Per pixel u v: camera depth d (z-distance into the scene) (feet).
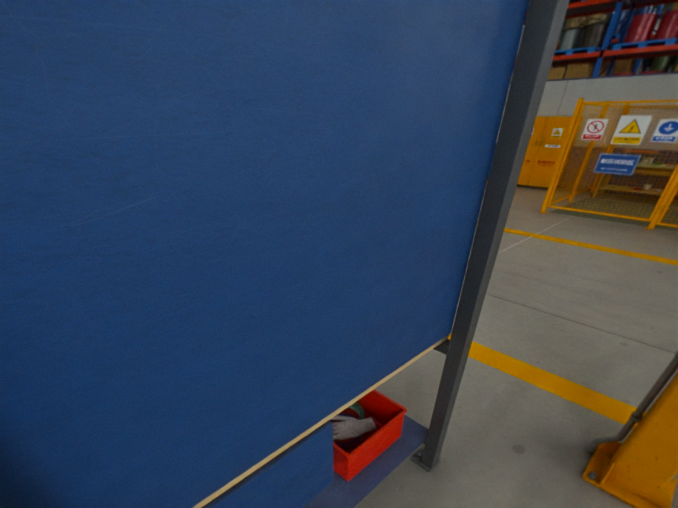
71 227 1.076
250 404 1.986
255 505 2.636
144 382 1.471
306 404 2.375
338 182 1.734
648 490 4.403
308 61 1.367
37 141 0.945
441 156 2.229
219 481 2.088
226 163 1.317
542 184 23.986
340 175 1.724
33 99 0.907
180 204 1.267
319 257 1.865
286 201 1.572
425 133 2.027
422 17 1.656
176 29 1.047
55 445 1.327
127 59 1.000
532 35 2.229
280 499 2.858
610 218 17.113
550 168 23.284
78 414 1.337
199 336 1.560
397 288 2.545
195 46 1.097
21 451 1.253
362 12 1.435
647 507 4.390
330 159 1.641
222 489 2.279
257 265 1.612
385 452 4.497
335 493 4.006
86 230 1.106
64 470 1.394
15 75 0.869
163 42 1.039
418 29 1.670
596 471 4.838
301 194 1.612
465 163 2.458
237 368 1.800
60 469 1.381
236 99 1.245
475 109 2.265
